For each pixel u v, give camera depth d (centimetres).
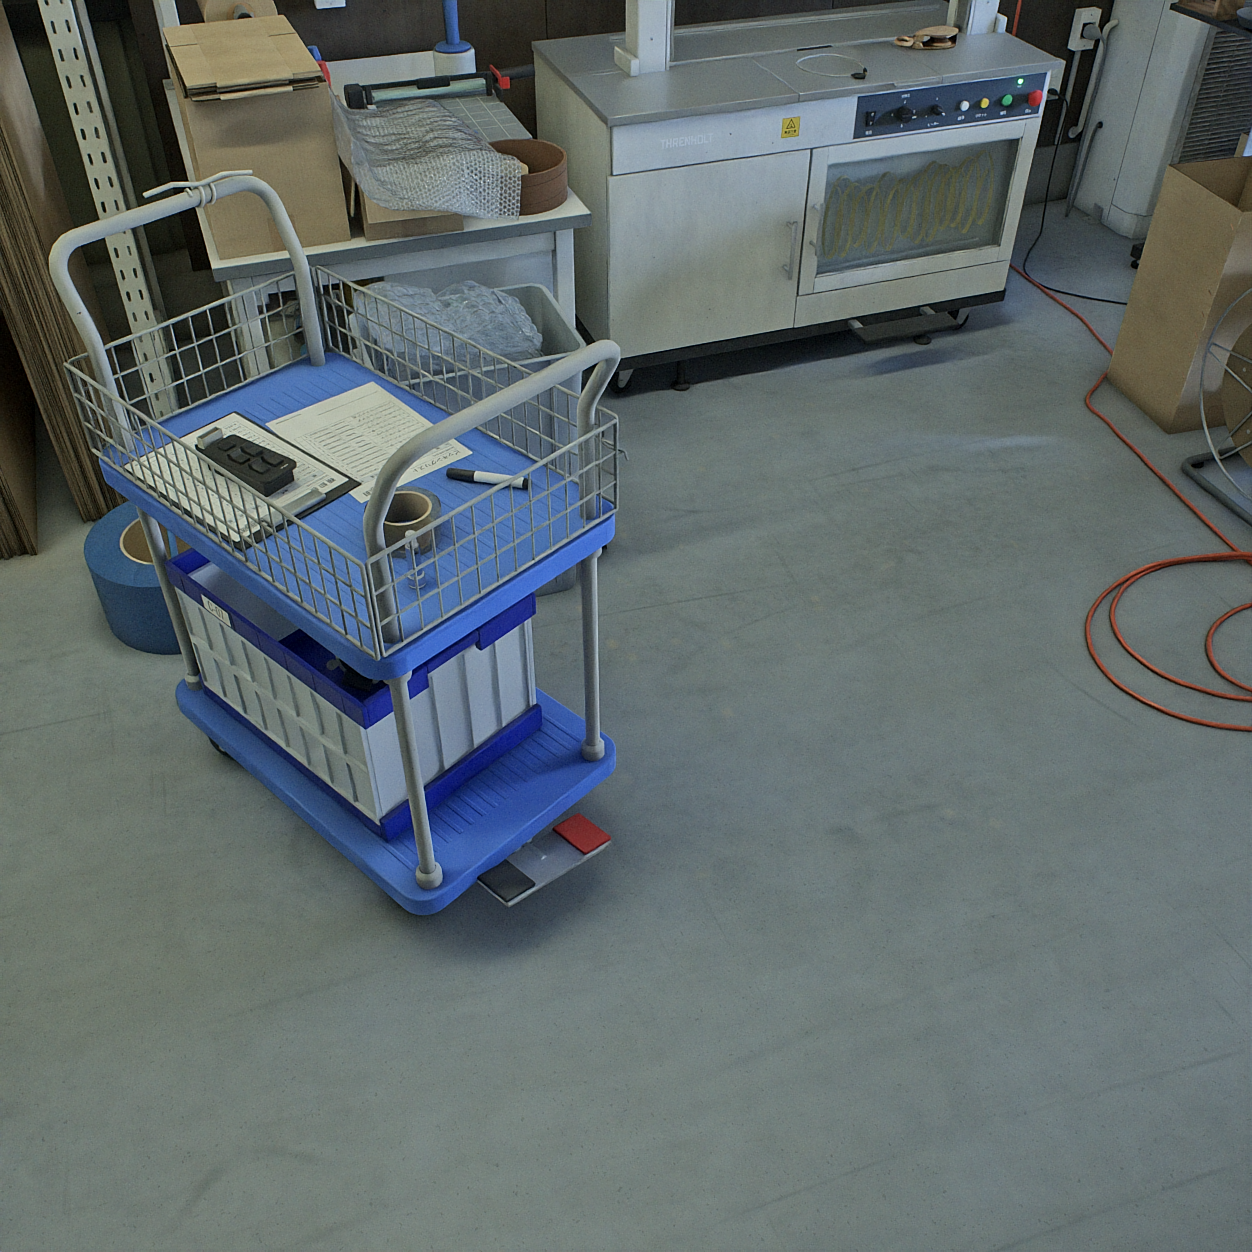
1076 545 300.8
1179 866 228.4
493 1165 186.2
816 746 250.7
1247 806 239.3
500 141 272.2
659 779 243.9
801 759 248.0
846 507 312.2
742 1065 198.5
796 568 293.8
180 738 251.8
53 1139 189.0
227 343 374.1
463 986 209.1
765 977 210.6
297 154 239.3
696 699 260.7
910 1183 184.4
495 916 219.7
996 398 351.8
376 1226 179.4
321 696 194.6
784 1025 203.8
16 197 255.2
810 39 338.9
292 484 194.1
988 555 297.8
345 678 228.8
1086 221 442.2
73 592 286.2
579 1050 200.3
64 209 324.0
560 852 215.8
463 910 220.6
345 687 233.8
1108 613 281.9
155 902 221.7
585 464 181.7
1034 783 243.5
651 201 311.6
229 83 223.9
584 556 187.2
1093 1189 183.8
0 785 242.2
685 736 252.7
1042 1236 178.7
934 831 234.4
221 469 168.7
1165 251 326.5
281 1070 197.6
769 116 308.7
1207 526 306.8
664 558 296.5
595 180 313.3
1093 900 222.7
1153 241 330.3
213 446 195.7
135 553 277.0
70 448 292.5
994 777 244.6
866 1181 184.6
